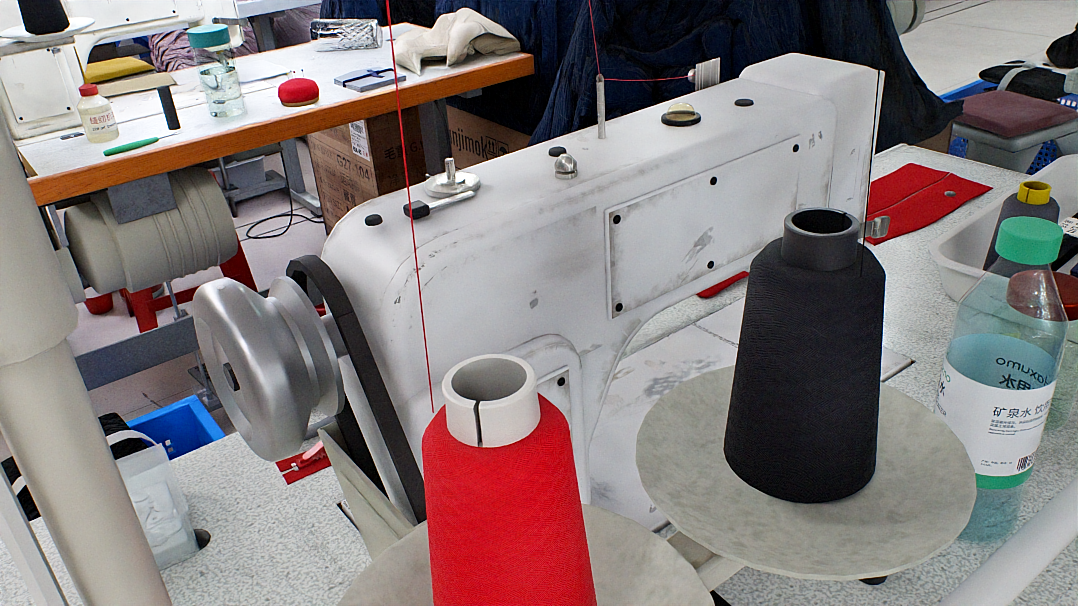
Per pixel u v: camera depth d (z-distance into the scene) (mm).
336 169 2667
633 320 576
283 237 2968
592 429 594
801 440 326
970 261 904
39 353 154
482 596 247
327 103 1623
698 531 328
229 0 1683
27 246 148
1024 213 794
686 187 557
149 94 1758
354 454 524
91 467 170
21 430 161
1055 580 555
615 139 582
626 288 557
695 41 1506
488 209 496
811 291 301
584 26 1563
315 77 1798
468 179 525
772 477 338
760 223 620
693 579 307
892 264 934
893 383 749
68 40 1354
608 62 1514
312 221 3064
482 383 252
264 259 2825
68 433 165
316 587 591
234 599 587
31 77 1509
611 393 759
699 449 383
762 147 594
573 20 1924
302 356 455
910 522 334
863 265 308
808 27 1585
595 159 552
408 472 463
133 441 1303
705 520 340
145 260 1513
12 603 597
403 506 537
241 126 1532
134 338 1735
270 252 2869
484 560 241
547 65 1929
